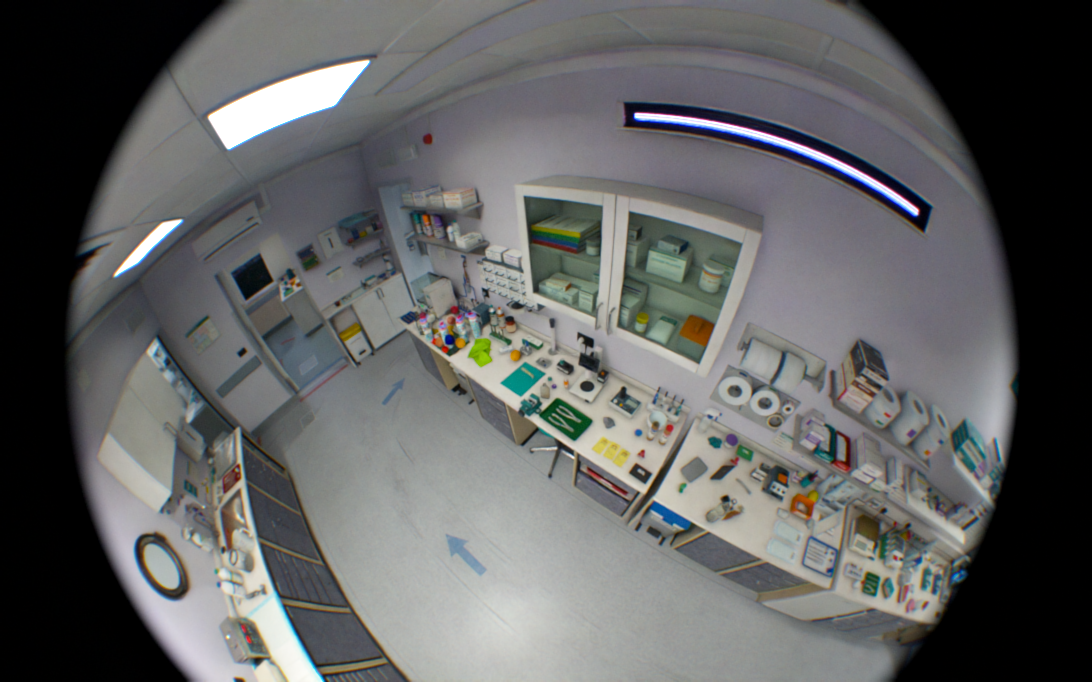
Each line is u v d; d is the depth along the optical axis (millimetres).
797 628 876
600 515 1994
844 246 573
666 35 455
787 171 597
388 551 1777
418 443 2566
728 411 1381
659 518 1617
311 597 1031
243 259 3362
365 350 3469
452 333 2293
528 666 1158
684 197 857
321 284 2810
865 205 426
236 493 1163
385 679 817
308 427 2701
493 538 1905
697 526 1400
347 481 2230
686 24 344
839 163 410
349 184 2511
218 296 1709
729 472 1277
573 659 1185
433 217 1958
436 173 1839
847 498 851
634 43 579
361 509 2033
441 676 1051
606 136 977
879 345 592
